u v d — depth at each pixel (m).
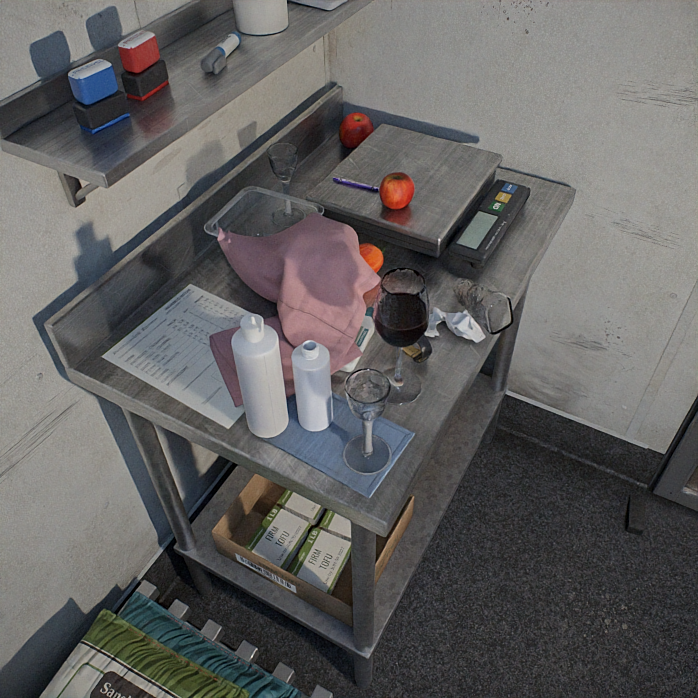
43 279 1.052
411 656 1.643
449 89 1.480
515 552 1.827
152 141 0.891
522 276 1.259
